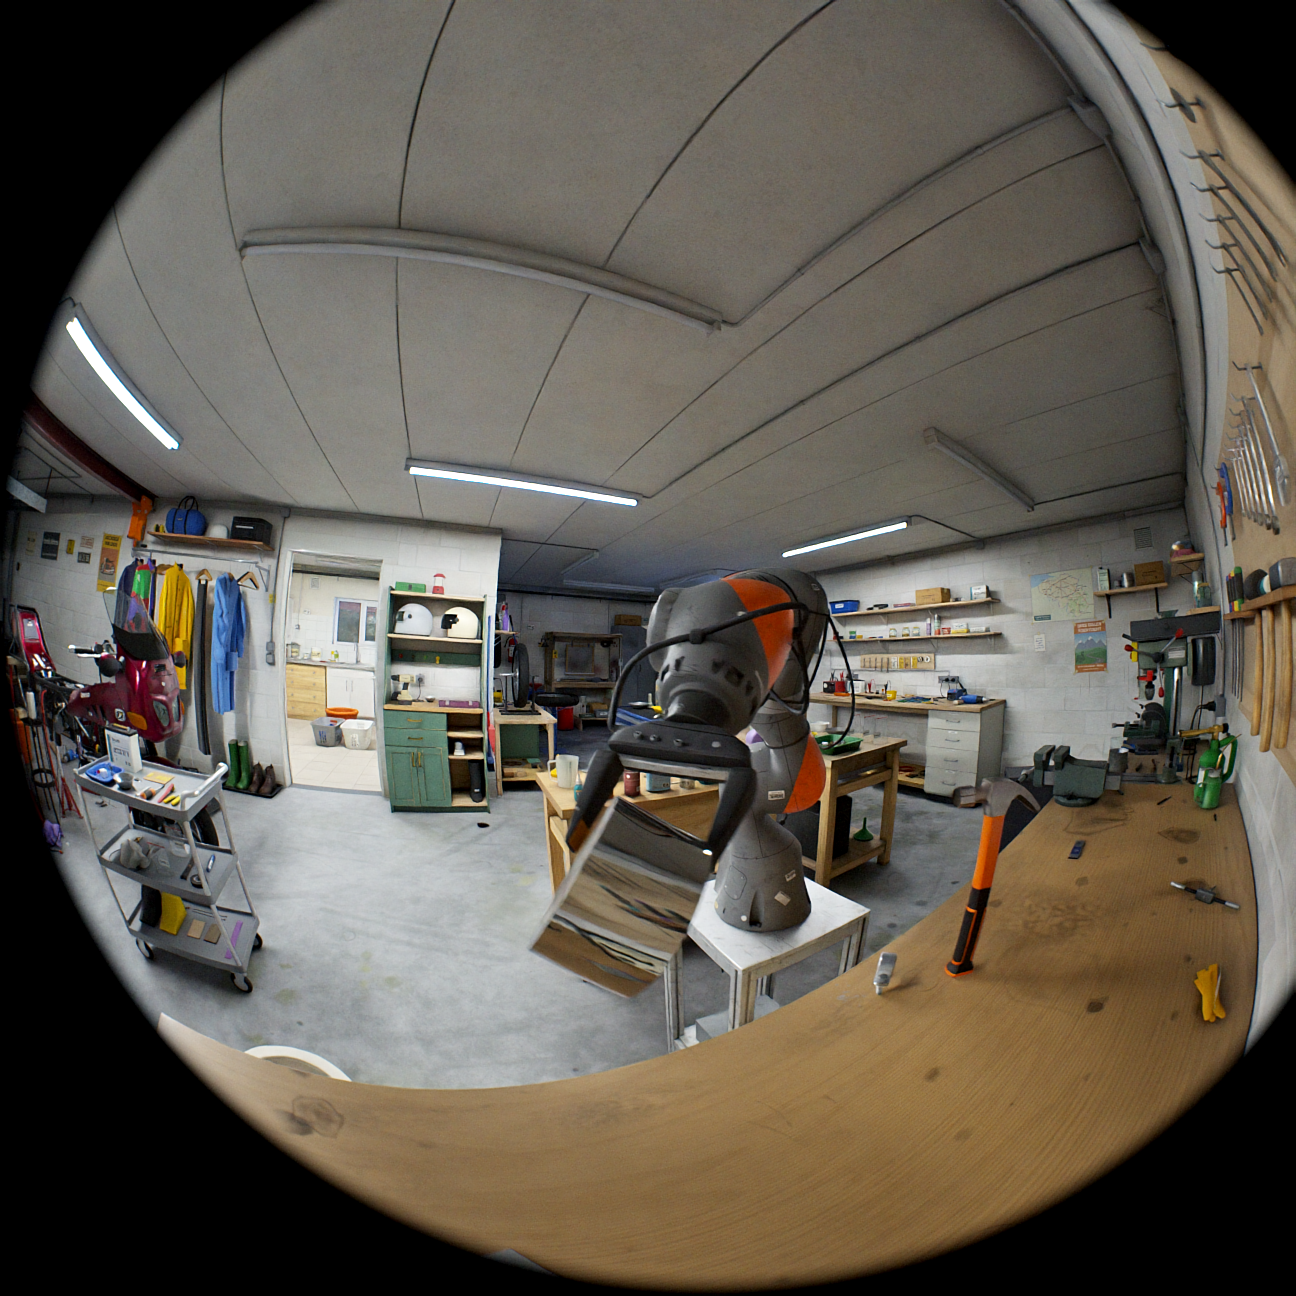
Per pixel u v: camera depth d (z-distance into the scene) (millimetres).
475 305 1065
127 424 703
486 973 1171
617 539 4149
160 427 898
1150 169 207
